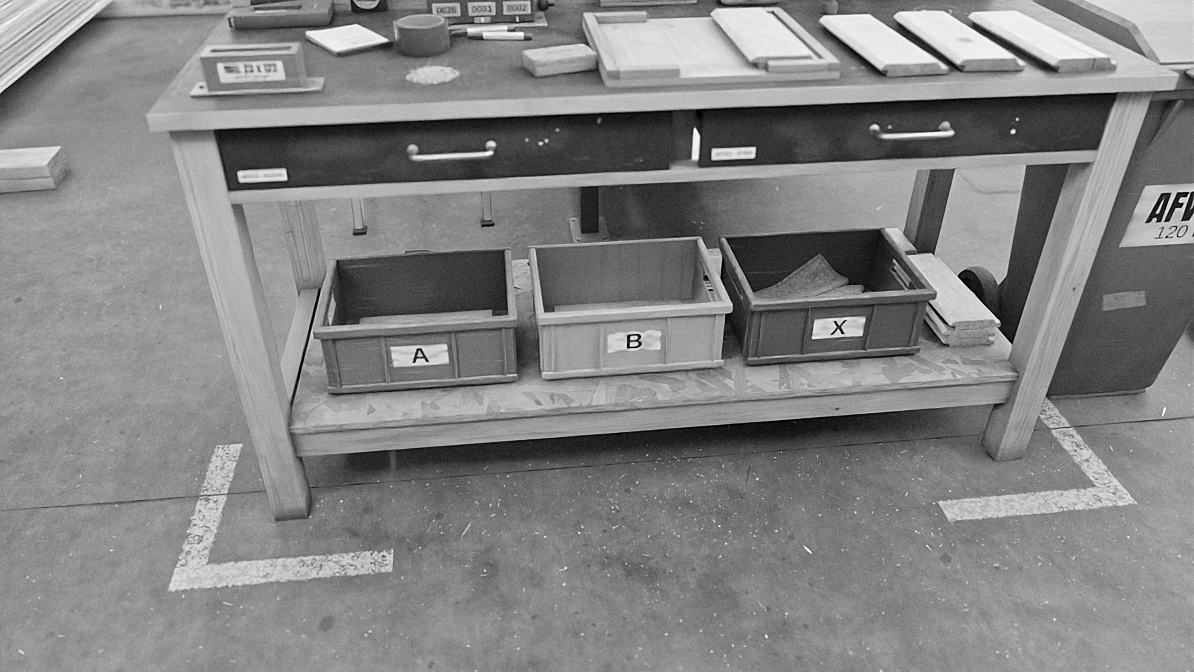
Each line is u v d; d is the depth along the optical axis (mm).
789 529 1893
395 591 1757
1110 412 2214
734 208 3134
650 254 2091
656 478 2020
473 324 1804
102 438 2129
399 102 1423
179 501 1958
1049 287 1818
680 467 2050
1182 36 1706
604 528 1895
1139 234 1947
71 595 1746
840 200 3188
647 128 1518
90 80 4248
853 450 2098
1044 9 1894
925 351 2010
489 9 1756
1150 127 1786
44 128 3748
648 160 1550
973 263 2821
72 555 1830
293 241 2186
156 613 1712
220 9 5198
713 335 1898
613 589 1762
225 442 2118
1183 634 1673
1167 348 2176
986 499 1966
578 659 1631
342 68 1562
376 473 2032
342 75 1531
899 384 1919
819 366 1963
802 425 2172
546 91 1465
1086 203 1702
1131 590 1759
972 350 2014
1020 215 2229
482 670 1611
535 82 1501
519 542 1863
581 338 1867
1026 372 1924
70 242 2928
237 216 1540
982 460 2070
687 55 1584
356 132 1463
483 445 2111
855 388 1911
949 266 2805
